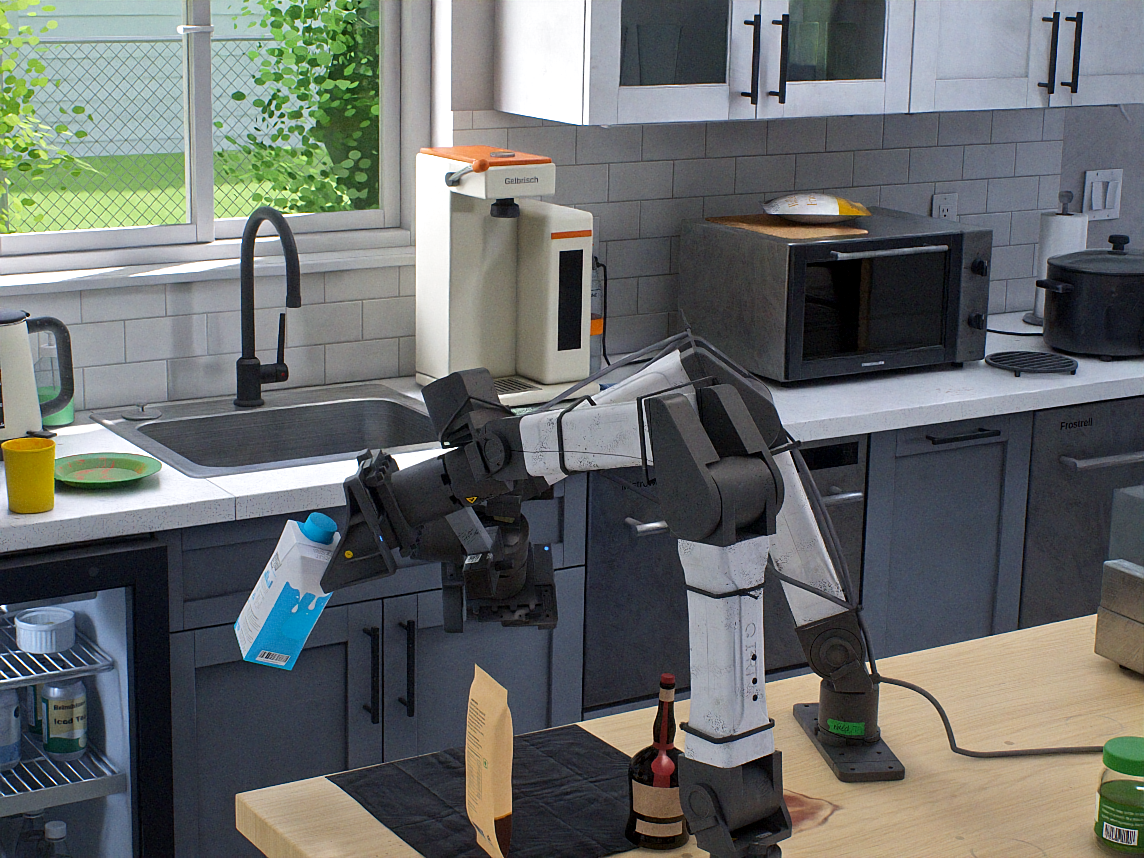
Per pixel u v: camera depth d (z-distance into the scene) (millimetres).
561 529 3578
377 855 2006
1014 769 2241
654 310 4317
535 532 3553
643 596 3689
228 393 3859
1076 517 4216
